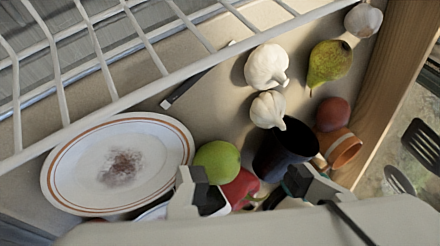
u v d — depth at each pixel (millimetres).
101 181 347
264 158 445
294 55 365
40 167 286
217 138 414
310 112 500
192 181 140
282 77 298
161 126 319
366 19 322
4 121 230
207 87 330
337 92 499
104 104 274
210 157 365
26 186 294
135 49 245
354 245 109
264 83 316
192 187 135
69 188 320
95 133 278
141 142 333
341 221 120
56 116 254
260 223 111
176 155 377
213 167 362
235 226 107
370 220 125
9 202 298
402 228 123
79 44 216
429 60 439
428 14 331
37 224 349
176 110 331
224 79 334
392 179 523
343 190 156
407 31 372
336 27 365
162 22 240
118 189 376
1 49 193
